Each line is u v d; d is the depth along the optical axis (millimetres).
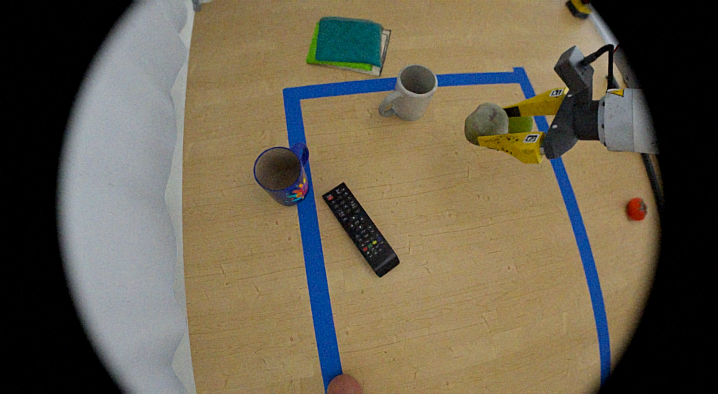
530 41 685
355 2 680
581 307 502
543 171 578
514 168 575
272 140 560
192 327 456
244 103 580
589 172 586
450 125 593
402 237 521
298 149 464
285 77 603
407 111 552
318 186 539
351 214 506
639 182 591
